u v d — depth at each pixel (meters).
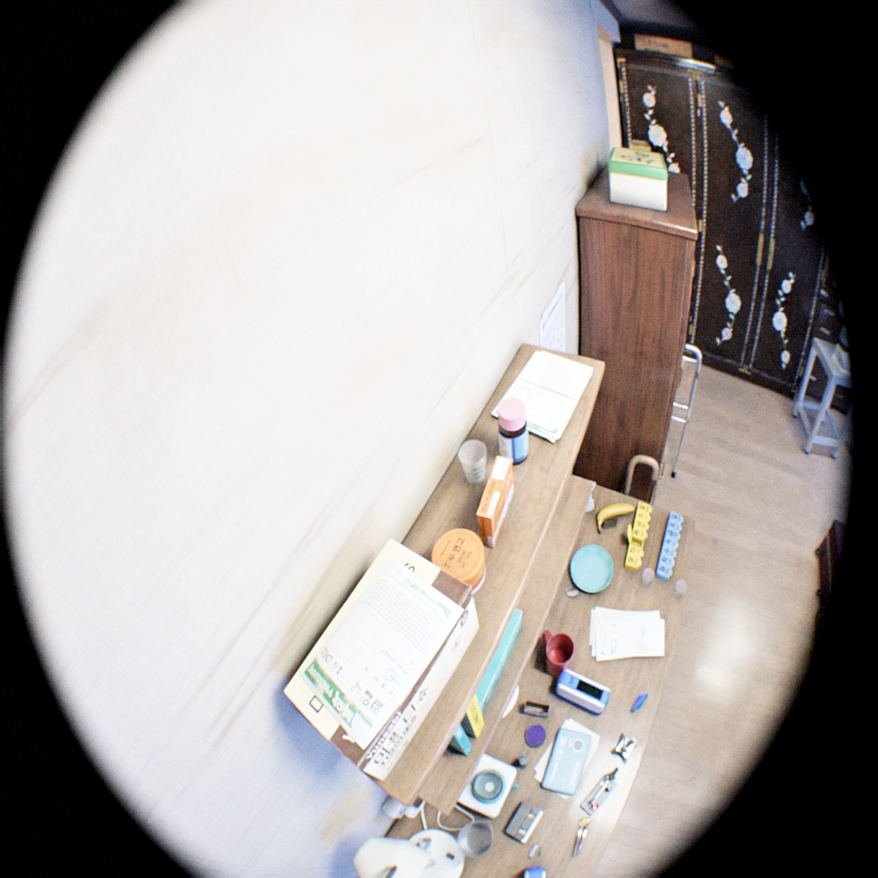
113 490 0.207
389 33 0.316
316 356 0.355
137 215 0.184
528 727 0.900
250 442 0.311
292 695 0.334
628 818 1.053
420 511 0.571
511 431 0.584
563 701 0.921
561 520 0.825
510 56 0.534
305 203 0.303
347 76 0.295
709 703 1.234
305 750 0.439
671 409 1.117
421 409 0.522
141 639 0.232
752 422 2.165
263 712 0.365
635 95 1.860
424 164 0.421
